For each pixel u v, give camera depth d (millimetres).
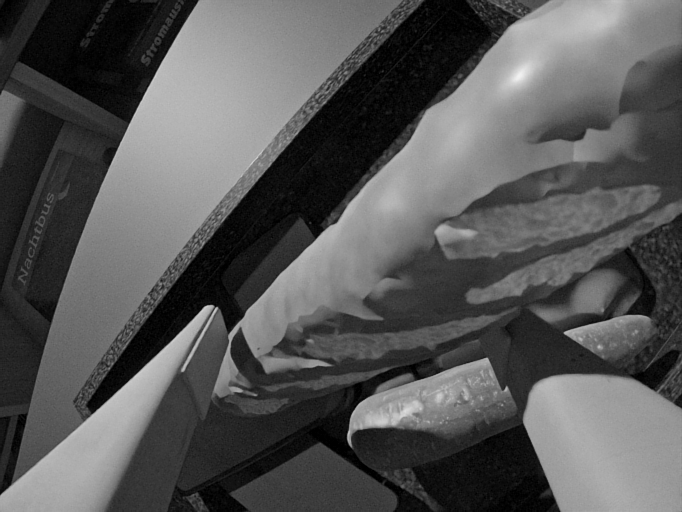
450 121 55
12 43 324
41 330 708
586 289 192
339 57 290
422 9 234
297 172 268
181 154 319
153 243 314
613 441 51
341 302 76
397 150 252
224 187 301
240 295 258
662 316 192
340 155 262
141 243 318
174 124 326
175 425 80
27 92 450
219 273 275
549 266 63
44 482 56
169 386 83
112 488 57
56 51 685
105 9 625
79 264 337
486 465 210
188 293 269
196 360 94
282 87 300
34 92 408
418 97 253
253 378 116
